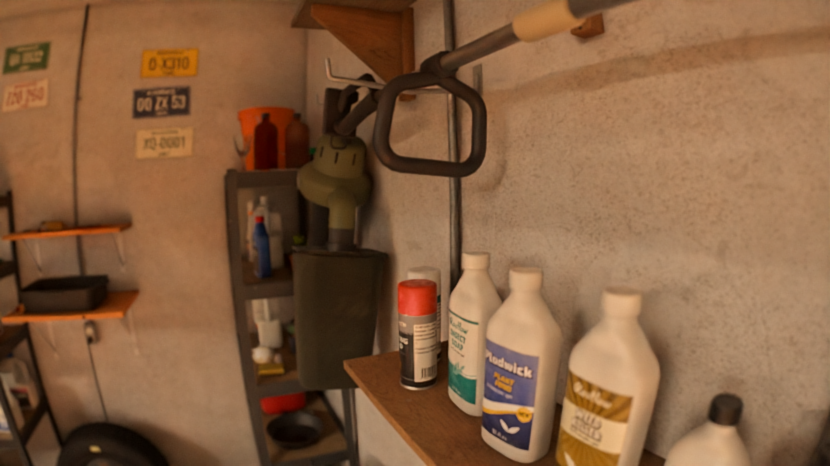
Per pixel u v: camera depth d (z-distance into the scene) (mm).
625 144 466
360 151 1135
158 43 1677
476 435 523
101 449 1369
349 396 1576
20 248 1440
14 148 1386
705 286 373
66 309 1306
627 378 319
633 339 334
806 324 258
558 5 344
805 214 262
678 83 383
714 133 351
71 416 1571
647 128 432
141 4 1604
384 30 923
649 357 326
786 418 263
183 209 1821
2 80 1303
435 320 673
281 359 1615
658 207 429
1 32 1252
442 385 682
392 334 1185
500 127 692
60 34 1427
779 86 271
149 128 1707
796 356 264
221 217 1906
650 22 401
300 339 1054
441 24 832
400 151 1060
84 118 1554
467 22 747
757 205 312
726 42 317
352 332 1074
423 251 980
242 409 2003
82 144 1563
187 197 1825
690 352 387
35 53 1374
